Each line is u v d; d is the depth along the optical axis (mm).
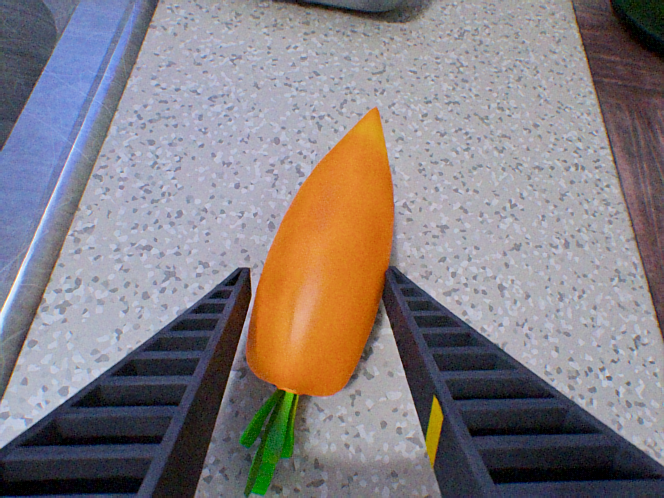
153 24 197
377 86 200
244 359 138
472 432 69
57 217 146
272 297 114
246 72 192
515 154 194
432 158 186
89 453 58
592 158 199
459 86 208
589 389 151
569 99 215
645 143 207
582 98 217
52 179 152
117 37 184
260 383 136
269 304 114
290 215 126
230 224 159
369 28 217
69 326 135
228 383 135
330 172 128
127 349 135
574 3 250
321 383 109
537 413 68
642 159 202
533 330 157
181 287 146
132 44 185
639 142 207
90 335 135
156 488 53
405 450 134
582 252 176
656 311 167
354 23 217
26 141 157
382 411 138
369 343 147
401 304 104
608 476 63
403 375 144
